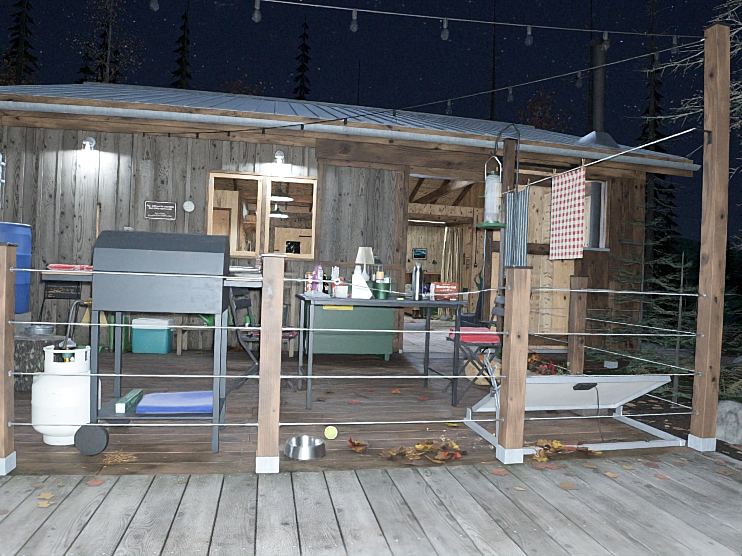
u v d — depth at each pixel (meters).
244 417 3.066
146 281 2.353
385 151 5.923
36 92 5.236
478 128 7.108
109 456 2.209
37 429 2.361
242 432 2.773
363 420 3.119
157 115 4.977
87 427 2.279
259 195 5.765
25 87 5.900
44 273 2.296
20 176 5.250
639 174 6.745
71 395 2.371
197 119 5.064
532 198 6.407
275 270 2.206
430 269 14.032
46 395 2.338
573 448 2.575
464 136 5.736
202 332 5.673
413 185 12.514
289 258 5.826
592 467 2.404
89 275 2.341
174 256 2.383
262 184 5.803
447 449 2.528
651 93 9.735
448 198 13.196
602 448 2.677
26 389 3.373
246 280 2.480
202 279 2.403
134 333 5.219
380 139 5.544
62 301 5.375
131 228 5.460
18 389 3.377
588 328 6.640
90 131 5.389
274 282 2.206
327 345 5.288
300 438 2.561
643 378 2.828
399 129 5.584
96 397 2.320
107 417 2.331
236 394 3.642
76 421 2.388
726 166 2.670
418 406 3.520
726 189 2.673
